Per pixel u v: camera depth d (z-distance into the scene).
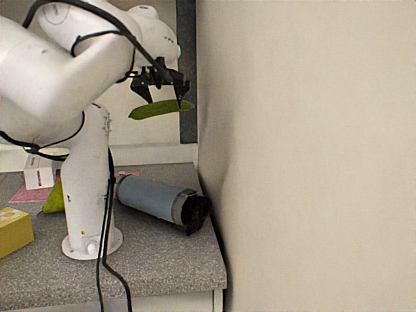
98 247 0.792
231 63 0.701
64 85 0.424
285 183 0.437
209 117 1.016
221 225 0.906
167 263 0.768
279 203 0.462
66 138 0.648
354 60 0.275
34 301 0.702
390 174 0.239
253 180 0.582
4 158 1.230
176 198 0.855
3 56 0.422
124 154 1.284
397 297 0.238
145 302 0.785
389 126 0.238
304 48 0.364
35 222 0.928
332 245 0.325
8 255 0.797
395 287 0.240
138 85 0.959
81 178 0.742
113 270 0.733
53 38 0.520
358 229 0.281
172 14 1.218
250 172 0.598
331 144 0.318
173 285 0.735
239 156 0.672
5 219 0.807
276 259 0.485
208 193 1.113
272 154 0.480
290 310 0.441
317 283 0.360
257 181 0.559
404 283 0.231
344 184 0.299
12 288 0.698
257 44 0.523
